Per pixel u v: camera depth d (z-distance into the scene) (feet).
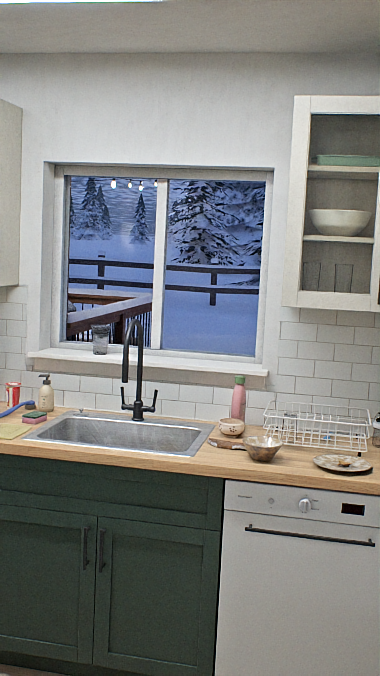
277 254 9.876
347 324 9.771
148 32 8.962
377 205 8.525
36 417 9.626
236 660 8.480
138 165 10.344
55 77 10.208
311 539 8.140
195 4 7.839
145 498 8.508
